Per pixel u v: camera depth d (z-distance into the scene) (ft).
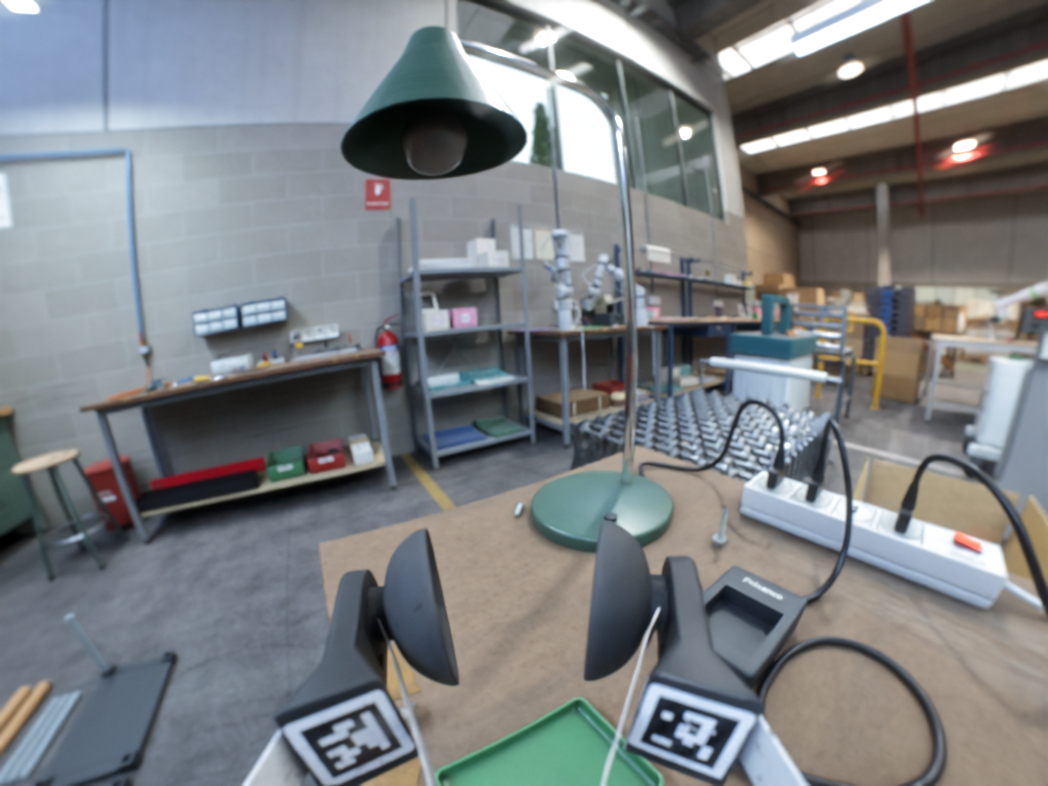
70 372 4.444
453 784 0.425
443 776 0.434
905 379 9.792
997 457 3.985
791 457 2.204
